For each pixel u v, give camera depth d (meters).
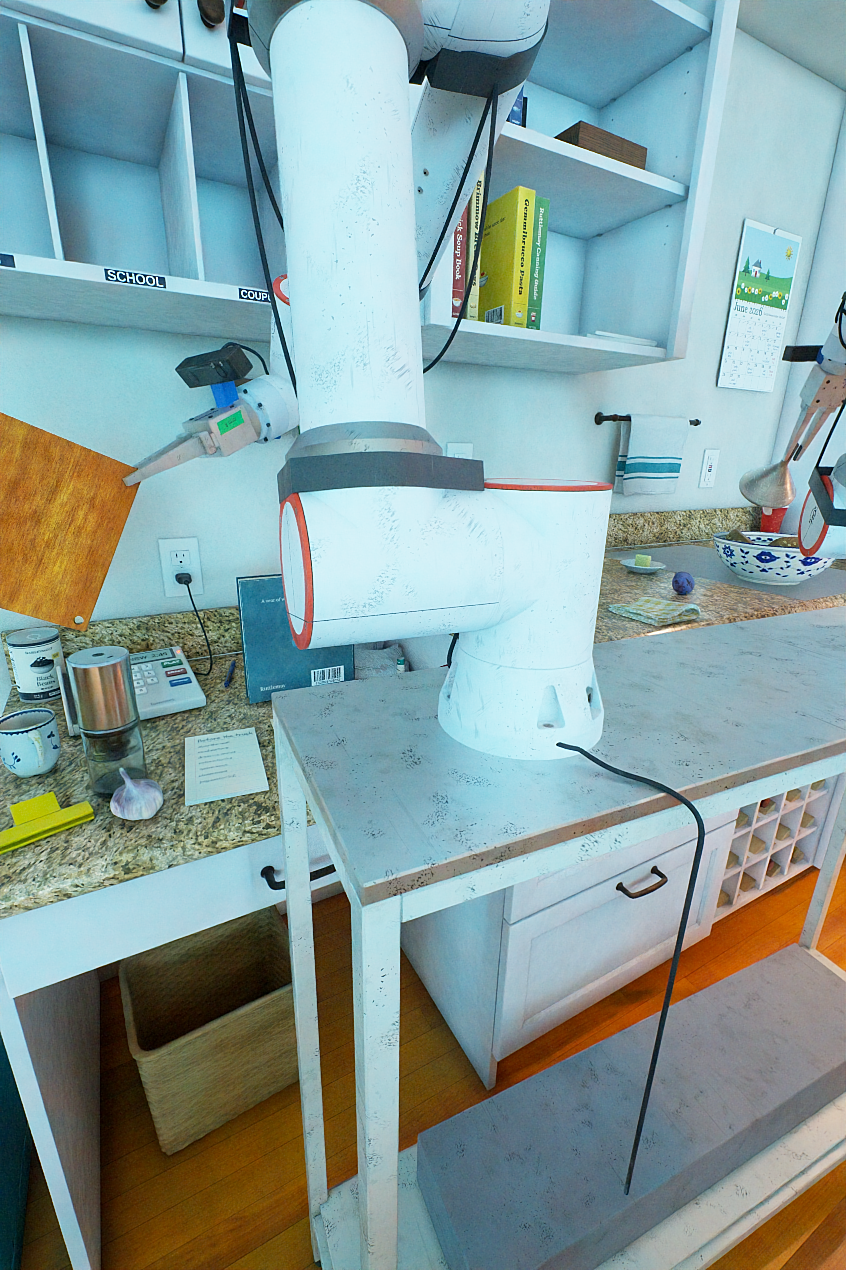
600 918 1.071
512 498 0.405
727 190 1.502
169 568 1.102
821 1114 0.920
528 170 1.004
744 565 1.201
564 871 0.967
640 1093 0.853
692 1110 0.832
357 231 0.346
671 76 1.098
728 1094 0.853
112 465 0.652
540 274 1.020
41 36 0.623
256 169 0.912
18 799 0.691
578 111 1.229
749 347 1.701
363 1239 0.439
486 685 0.453
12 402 0.919
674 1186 0.767
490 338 0.997
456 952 1.119
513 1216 0.713
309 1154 0.757
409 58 0.370
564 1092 0.852
